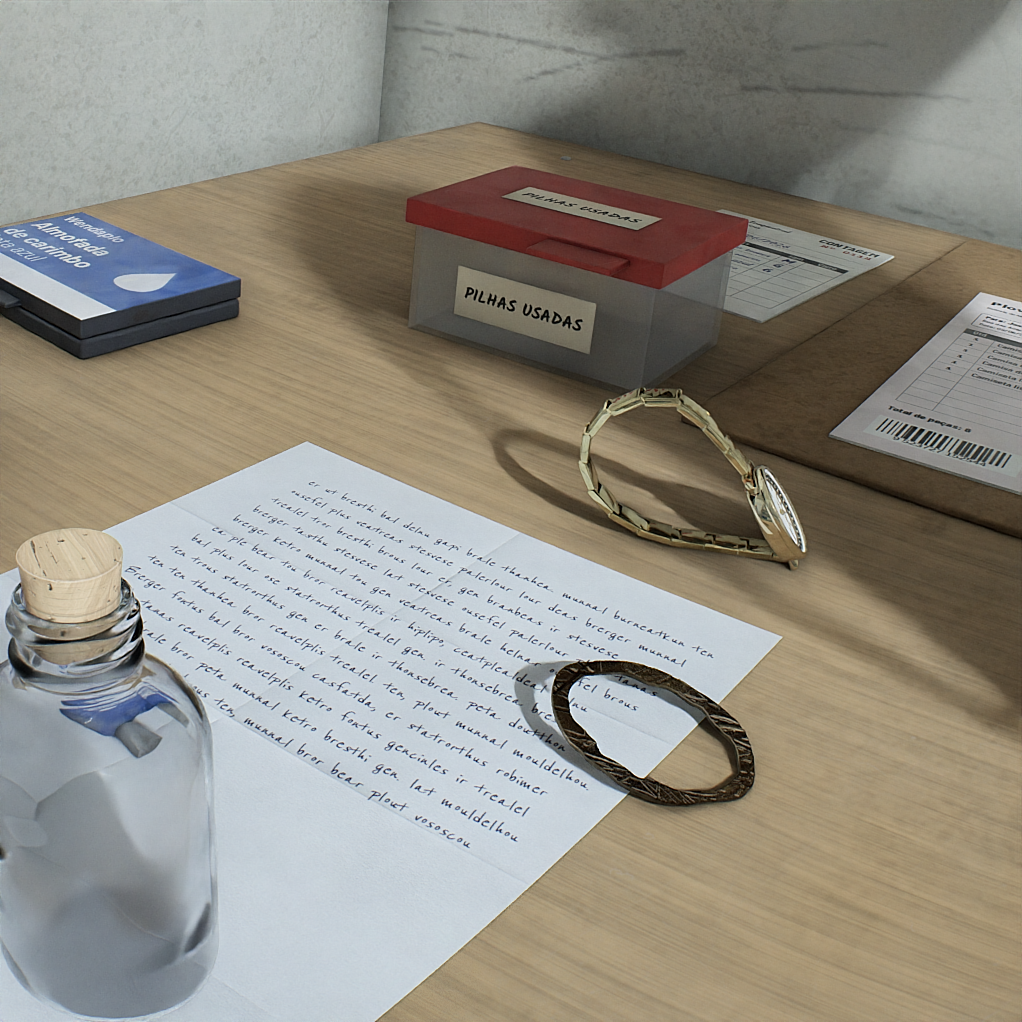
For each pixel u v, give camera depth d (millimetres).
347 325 527
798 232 706
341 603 335
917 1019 204
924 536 390
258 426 432
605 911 233
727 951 223
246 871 236
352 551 361
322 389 465
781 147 805
